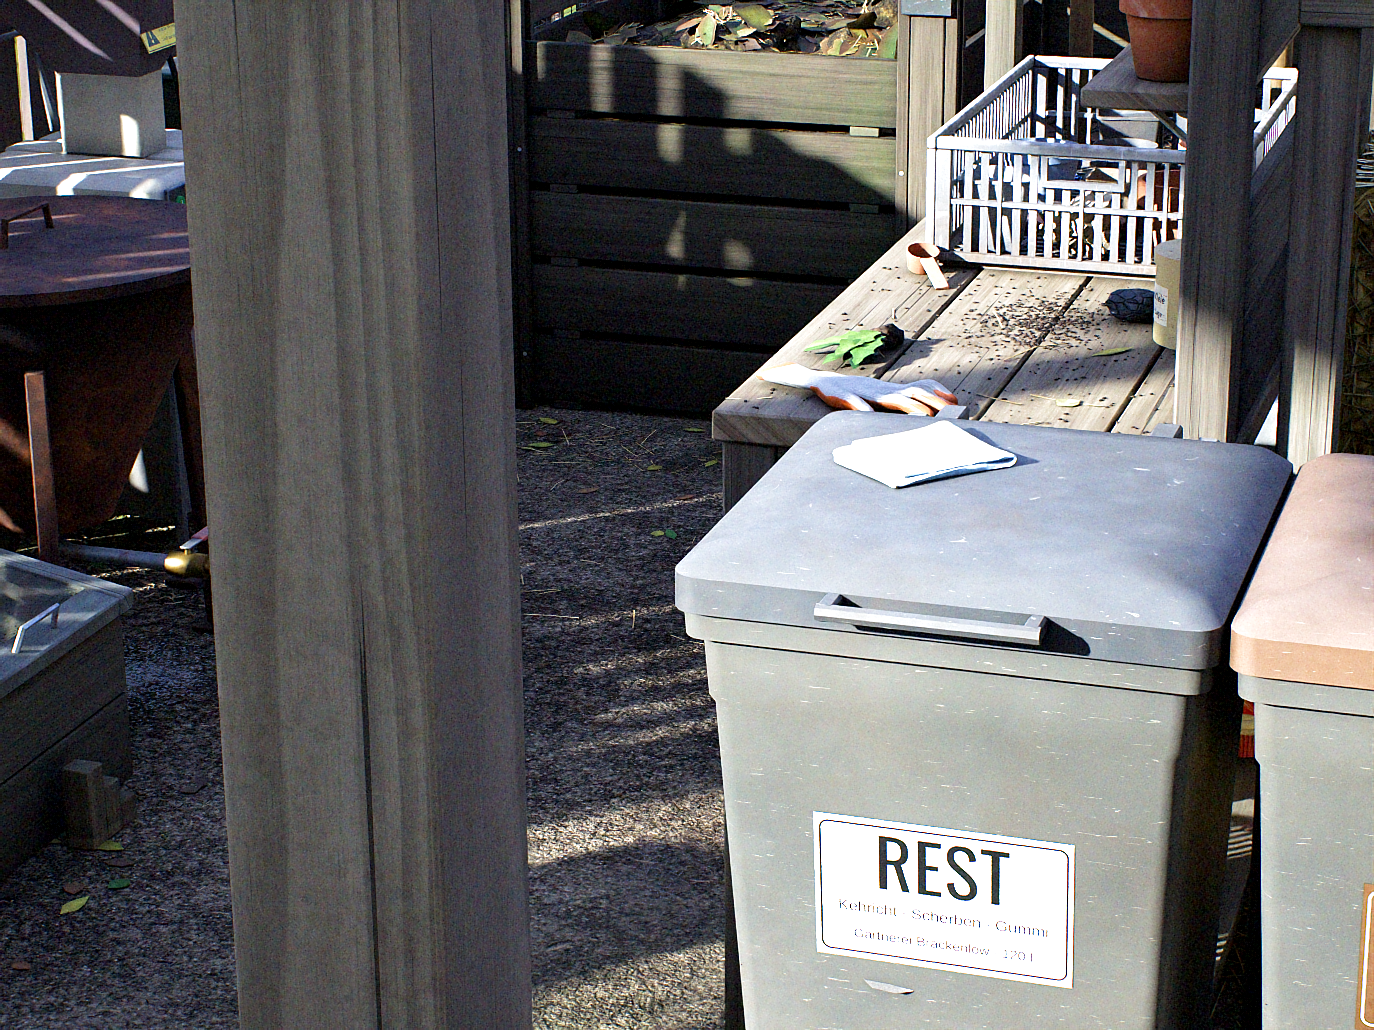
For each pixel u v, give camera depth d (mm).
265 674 1223
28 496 4559
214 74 1143
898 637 2564
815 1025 2785
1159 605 2488
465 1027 1270
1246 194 2984
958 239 3876
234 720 1235
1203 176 2966
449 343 1180
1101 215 3709
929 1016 2739
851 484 2750
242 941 1269
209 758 4467
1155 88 3027
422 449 1167
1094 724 2553
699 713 4620
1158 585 2513
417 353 1155
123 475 4645
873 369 3355
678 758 4456
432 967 1243
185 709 4650
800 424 3183
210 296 1175
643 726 4572
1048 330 3503
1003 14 4245
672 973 3809
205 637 4942
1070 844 2615
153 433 5159
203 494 4885
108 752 4325
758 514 2693
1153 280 3722
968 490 2725
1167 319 3421
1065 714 2558
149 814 4279
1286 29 3166
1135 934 2633
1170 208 3707
